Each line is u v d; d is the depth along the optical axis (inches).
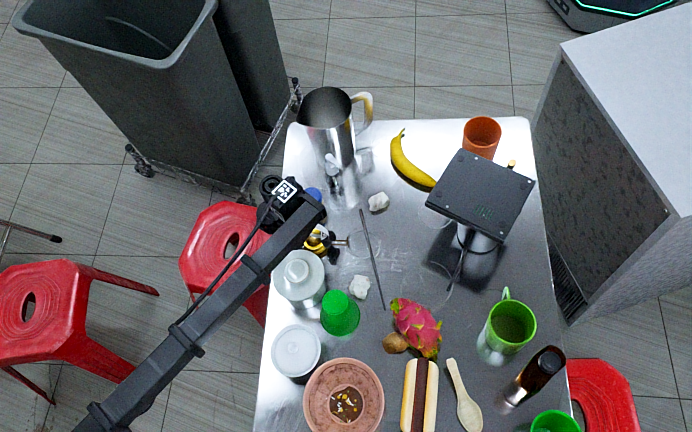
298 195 34.72
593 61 50.19
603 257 56.49
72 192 89.31
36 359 60.25
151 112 65.42
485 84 91.55
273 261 33.21
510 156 51.16
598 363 53.17
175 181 88.42
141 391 29.99
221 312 31.69
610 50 50.59
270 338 45.32
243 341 75.25
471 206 41.23
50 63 103.15
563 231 63.63
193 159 74.77
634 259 50.93
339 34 99.95
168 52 70.47
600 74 49.45
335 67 96.44
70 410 73.28
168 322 77.56
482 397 41.74
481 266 46.46
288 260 44.52
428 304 45.37
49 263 63.79
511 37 95.67
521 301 44.79
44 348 59.13
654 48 50.22
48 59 103.68
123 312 78.91
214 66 62.28
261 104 78.69
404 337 42.56
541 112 59.41
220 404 71.76
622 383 52.15
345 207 50.29
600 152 50.66
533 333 39.71
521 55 93.63
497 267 46.29
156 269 81.53
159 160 80.65
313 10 103.33
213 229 63.92
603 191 52.34
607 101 48.06
